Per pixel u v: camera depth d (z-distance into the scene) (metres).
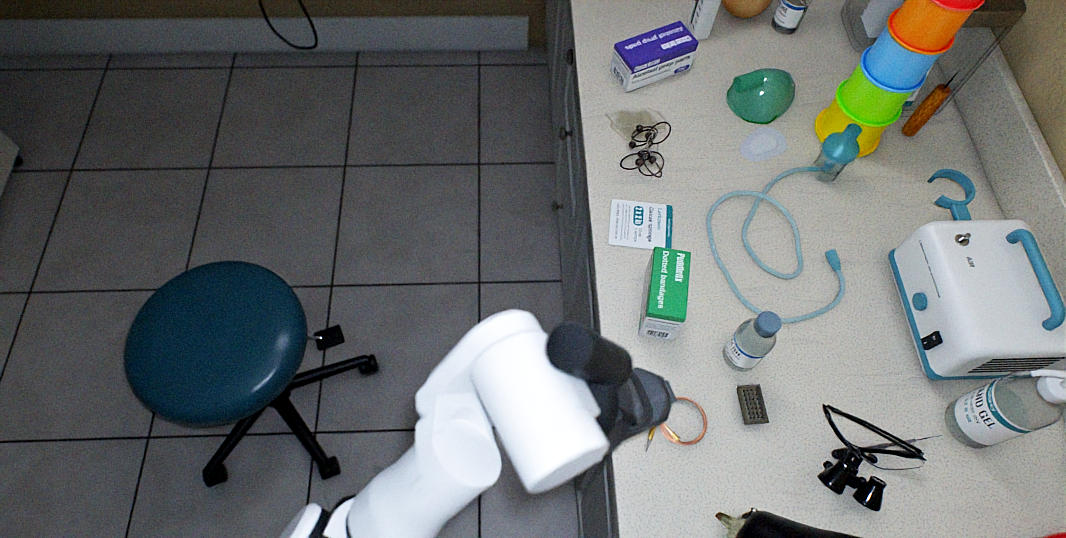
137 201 2.036
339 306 1.891
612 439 0.543
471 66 2.319
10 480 1.656
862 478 0.799
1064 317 0.771
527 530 1.629
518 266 1.962
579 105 1.079
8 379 1.773
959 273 0.822
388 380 1.795
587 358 0.438
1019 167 0.954
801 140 1.044
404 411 1.757
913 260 0.880
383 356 1.825
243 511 1.634
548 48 2.143
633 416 0.558
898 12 0.859
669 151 1.029
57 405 1.744
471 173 2.111
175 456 1.691
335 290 1.914
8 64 2.277
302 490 1.660
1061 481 0.812
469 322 1.877
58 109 2.193
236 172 2.093
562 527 1.633
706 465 0.811
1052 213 0.898
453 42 2.319
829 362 0.876
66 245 1.961
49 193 2.043
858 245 0.959
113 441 1.705
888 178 1.015
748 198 0.992
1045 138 0.931
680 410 0.842
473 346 0.479
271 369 1.312
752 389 0.845
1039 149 0.920
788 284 0.928
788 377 0.865
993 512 0.793
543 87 2.282
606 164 1.015
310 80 2.273
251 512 1.634
